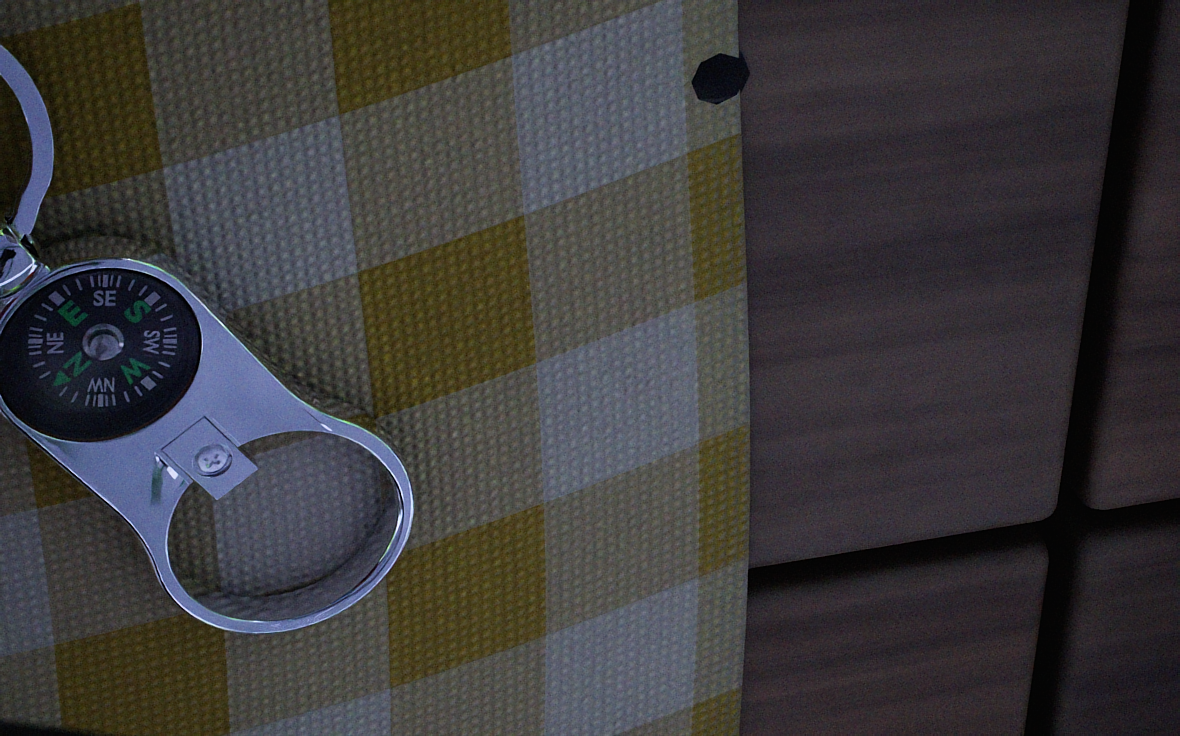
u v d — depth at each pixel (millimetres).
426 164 306
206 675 332
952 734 373
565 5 301
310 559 328
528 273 317
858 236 328
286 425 311
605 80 307
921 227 330
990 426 348
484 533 333
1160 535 367
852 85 318
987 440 349
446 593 336
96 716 330
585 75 306
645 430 332
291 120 299
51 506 314
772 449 340
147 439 306
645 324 325
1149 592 370
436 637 339
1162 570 369
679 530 341
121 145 295
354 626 334
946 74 321
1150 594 371
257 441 318
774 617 354
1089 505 362
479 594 337
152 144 296
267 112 297
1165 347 350
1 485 311
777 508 345
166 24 289
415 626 337
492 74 303
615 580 342
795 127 318
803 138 320
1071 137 330
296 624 326
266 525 324
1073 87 327
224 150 298
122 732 333
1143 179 337
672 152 314
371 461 323
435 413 323
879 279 332
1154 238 341
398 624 336
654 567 343
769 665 358
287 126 299
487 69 302
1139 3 330
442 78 301
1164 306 347
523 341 321
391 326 315
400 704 342
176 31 290
